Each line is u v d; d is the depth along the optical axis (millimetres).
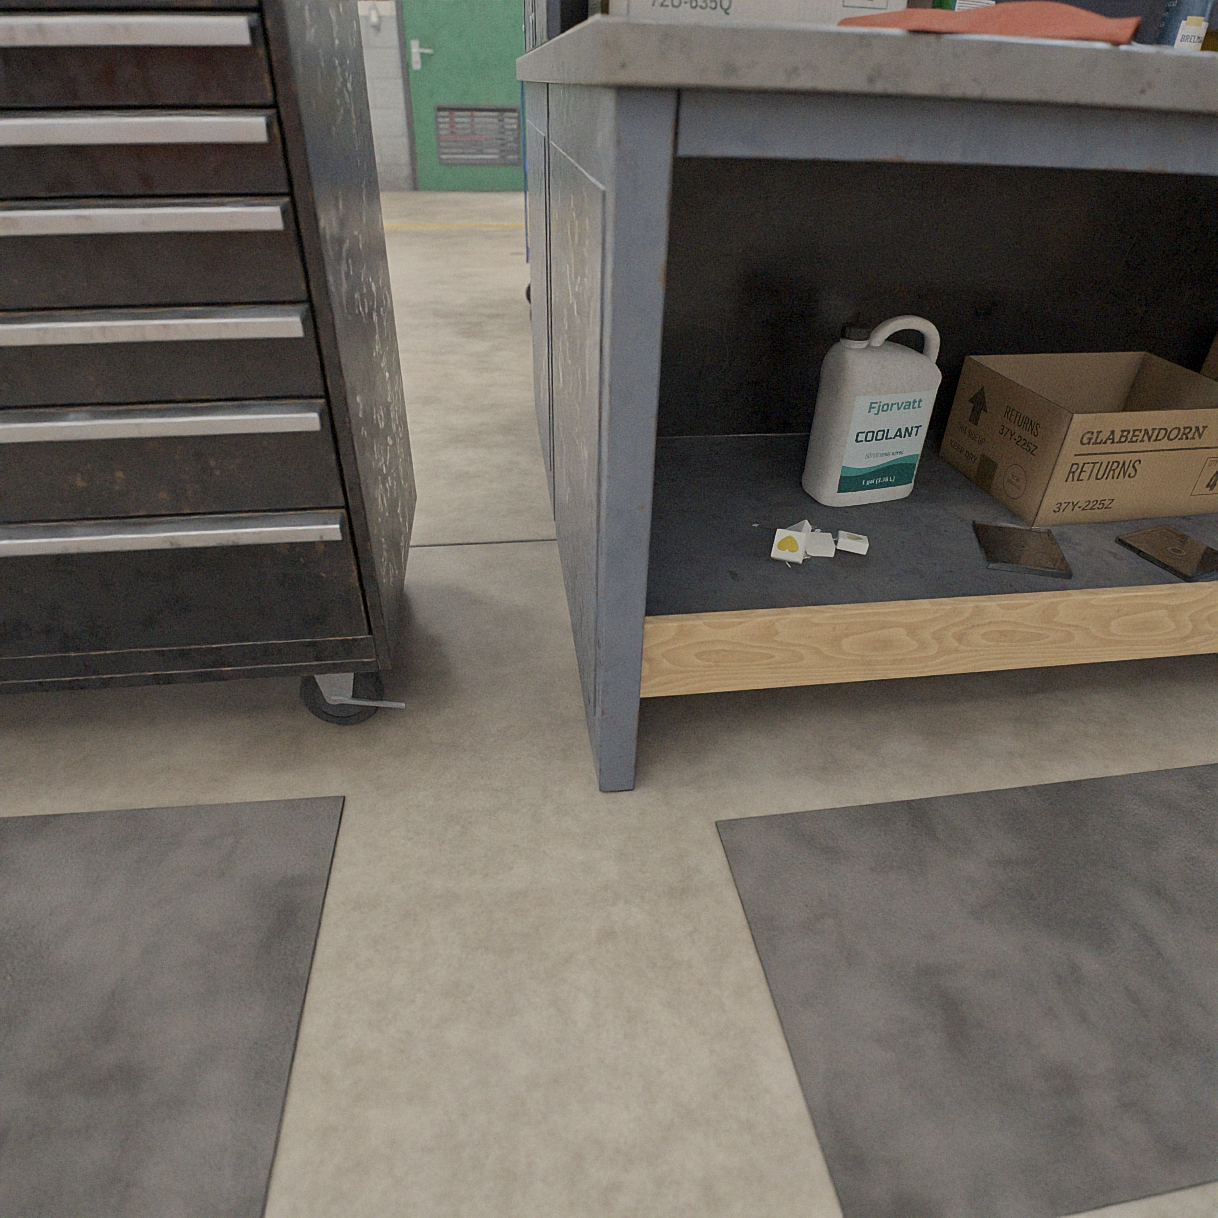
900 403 1245
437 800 1054
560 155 1055
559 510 1467
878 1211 668
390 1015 810
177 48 646
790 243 1391
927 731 1188
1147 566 1195
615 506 820
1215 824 1037
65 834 981
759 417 1575
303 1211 663
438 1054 778
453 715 1194
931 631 1030
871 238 1404
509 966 859
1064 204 1414
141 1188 667
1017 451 1305
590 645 1033
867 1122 729
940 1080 761
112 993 812
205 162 696
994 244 1439
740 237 1374
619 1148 712
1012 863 980
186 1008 802
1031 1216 665
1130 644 1099
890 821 1034
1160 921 912
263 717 1179
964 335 1534
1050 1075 765
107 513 871
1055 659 1094
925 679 1291
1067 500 1271
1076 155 691
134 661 989
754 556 1190
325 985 834
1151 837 1017
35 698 1200
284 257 750
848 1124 727
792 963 863
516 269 3920
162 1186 669
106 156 682
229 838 985
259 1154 693
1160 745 1171
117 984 821
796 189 1341
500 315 3163
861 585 1129
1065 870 972
